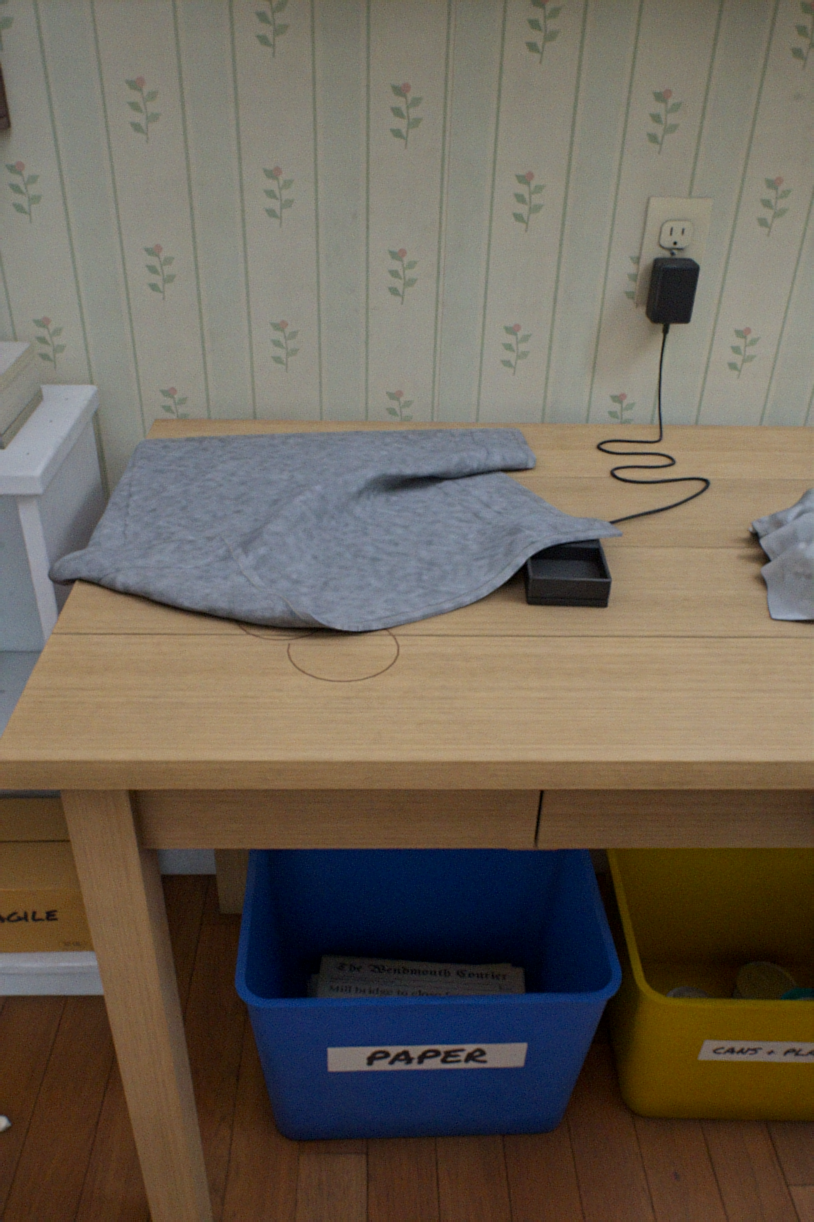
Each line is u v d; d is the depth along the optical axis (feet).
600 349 3.796
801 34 3.249
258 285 3.638
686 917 4.598
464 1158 3.964
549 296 3.684
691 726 2.311
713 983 4.667
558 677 2.461
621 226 3.557
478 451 3.395
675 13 3.209
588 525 2.915
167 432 3.700
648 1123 4.102
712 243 3.596
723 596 2.802
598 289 3.674
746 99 3.348
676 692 2.420
